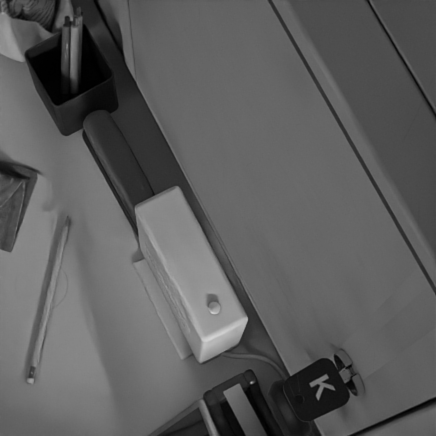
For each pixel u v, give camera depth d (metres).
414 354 0.373
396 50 0.328
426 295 0.330
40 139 1.221
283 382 0.531
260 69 0.392
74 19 1.130
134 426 1.141
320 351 0.531
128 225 1.198
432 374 0.363
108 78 1.189
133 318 1.171
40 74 1.215
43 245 1.189
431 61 0.325
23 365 1.154
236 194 0.550
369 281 0.384
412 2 0.330
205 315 1.002
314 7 0.329
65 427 1.139
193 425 0.948
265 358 1.156
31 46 1.222
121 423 1.142
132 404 1.147
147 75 0.645
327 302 0.465
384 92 0.322
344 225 0.382
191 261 1.015
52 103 1.131
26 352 1.158
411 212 0.313
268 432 1.122
